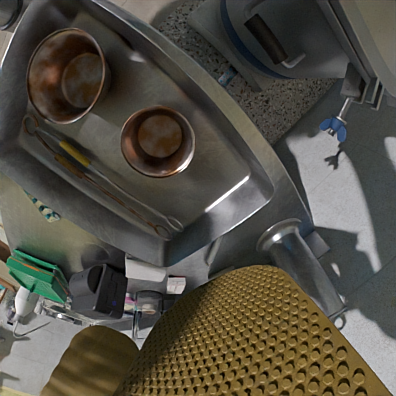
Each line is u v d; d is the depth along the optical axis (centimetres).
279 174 17.6
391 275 10.1
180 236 20.7
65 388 5.4
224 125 11.2
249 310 5.6
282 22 10.1
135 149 12.8
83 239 22.0
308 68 15.7
